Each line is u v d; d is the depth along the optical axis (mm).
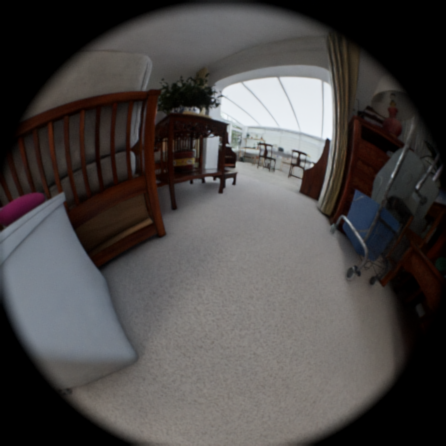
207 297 321
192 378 103
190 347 186
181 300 302
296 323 231
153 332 197
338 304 233
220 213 730
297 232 623
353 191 471
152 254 433
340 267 386
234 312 285
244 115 3236
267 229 625
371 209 212
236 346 197
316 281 350
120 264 358
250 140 4753
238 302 312
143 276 344
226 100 2203
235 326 249
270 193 1169
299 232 624
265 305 300
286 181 2073
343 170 545
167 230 567
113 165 220
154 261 407
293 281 365
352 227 371
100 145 154
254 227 632
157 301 283
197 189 1093
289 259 455
